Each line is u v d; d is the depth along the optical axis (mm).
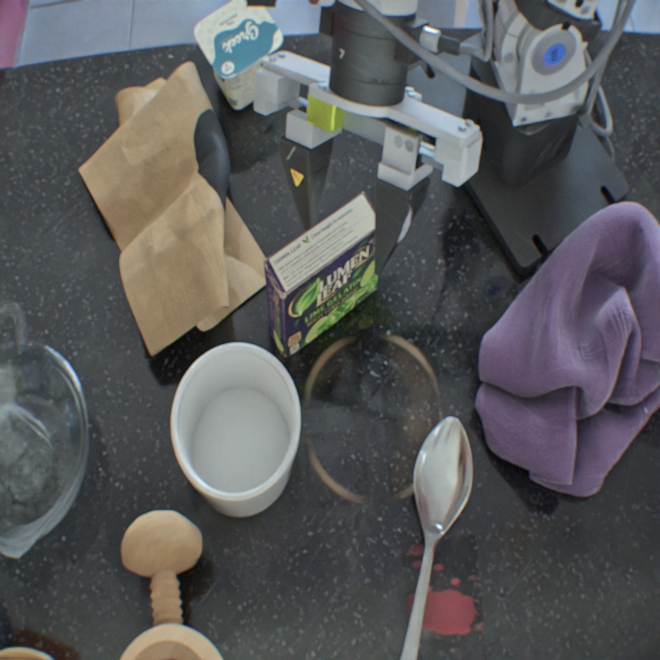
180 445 556
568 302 596
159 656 482
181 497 582
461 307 642
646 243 591
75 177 685
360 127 551
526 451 573
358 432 603
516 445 578
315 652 543
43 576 557
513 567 566
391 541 573
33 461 589
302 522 577
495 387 605
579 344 586
